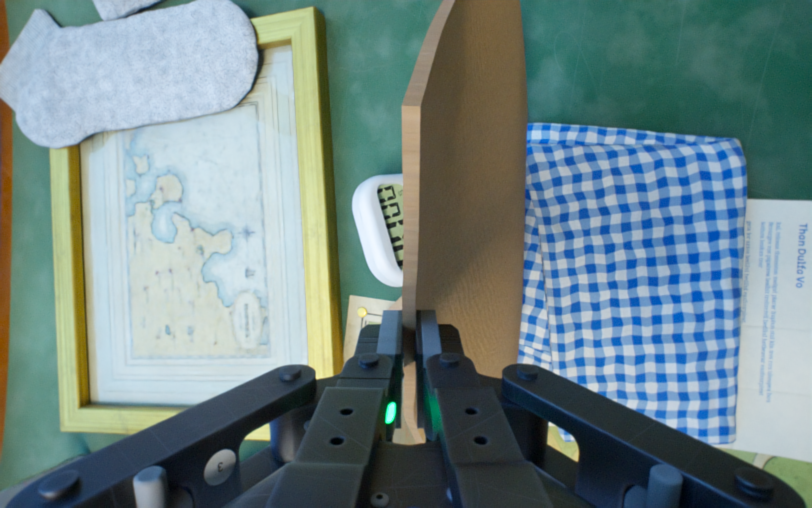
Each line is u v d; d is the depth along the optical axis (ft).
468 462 0.258
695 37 1.110
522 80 0.956
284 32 1.289
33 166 1.577
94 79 1.416
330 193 1.292
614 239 1.095
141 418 1.389
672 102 1.121
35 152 1.576
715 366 1.034
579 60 1.171
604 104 1.157
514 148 0.900
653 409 1.077
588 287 1.108
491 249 0.827
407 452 0.298
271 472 0.371
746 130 1.083
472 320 0.785
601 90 1.159
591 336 1.105
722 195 1.027
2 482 1.588
